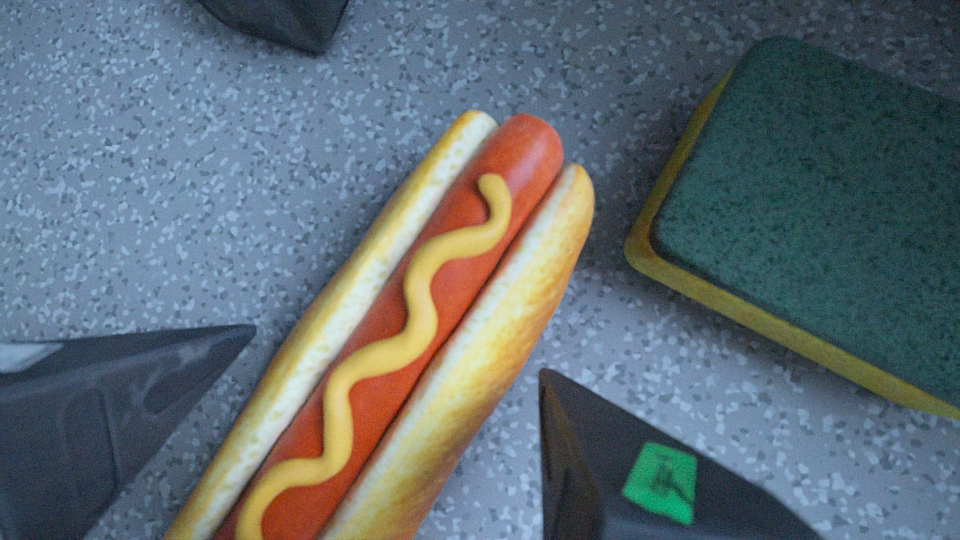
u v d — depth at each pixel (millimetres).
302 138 148
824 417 117
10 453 55
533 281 90
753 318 108
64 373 62
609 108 136
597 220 131
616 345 126
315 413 88
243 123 152
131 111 159
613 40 138
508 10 145
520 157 86
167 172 153
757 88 99
